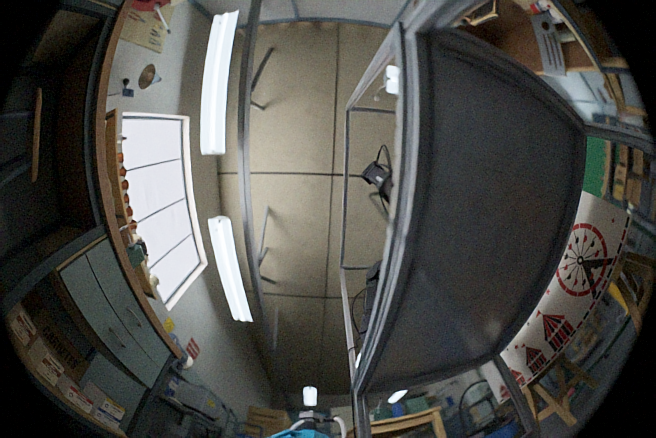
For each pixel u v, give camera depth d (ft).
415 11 0.591
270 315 10.941
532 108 0.865
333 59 6.444
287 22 5.713
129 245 2.158
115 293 1.408
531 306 1.549
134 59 2.250
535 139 0.955
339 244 9.180
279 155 7.829
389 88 4.829
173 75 3.952
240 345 9.903
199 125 6.126
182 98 4.755
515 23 2.054
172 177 5.424
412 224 1.056
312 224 8.842
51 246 0.752
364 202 8.489
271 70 6.590
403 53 0.857
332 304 10.505
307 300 10.410
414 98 0.869
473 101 0.926
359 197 8.416
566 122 0.816
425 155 0.929
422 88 0.805
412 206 1.021
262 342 12.083
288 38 6.067
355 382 2.022
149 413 1.373
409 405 4.123
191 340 5.374
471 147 1.035
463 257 1.317
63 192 1.232
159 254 4.821
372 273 2.963
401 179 1.122
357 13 4.984
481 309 1.572
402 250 1.123
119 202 2.653
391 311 1.292
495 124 0.963
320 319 10.971
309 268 9.645
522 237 1.270
